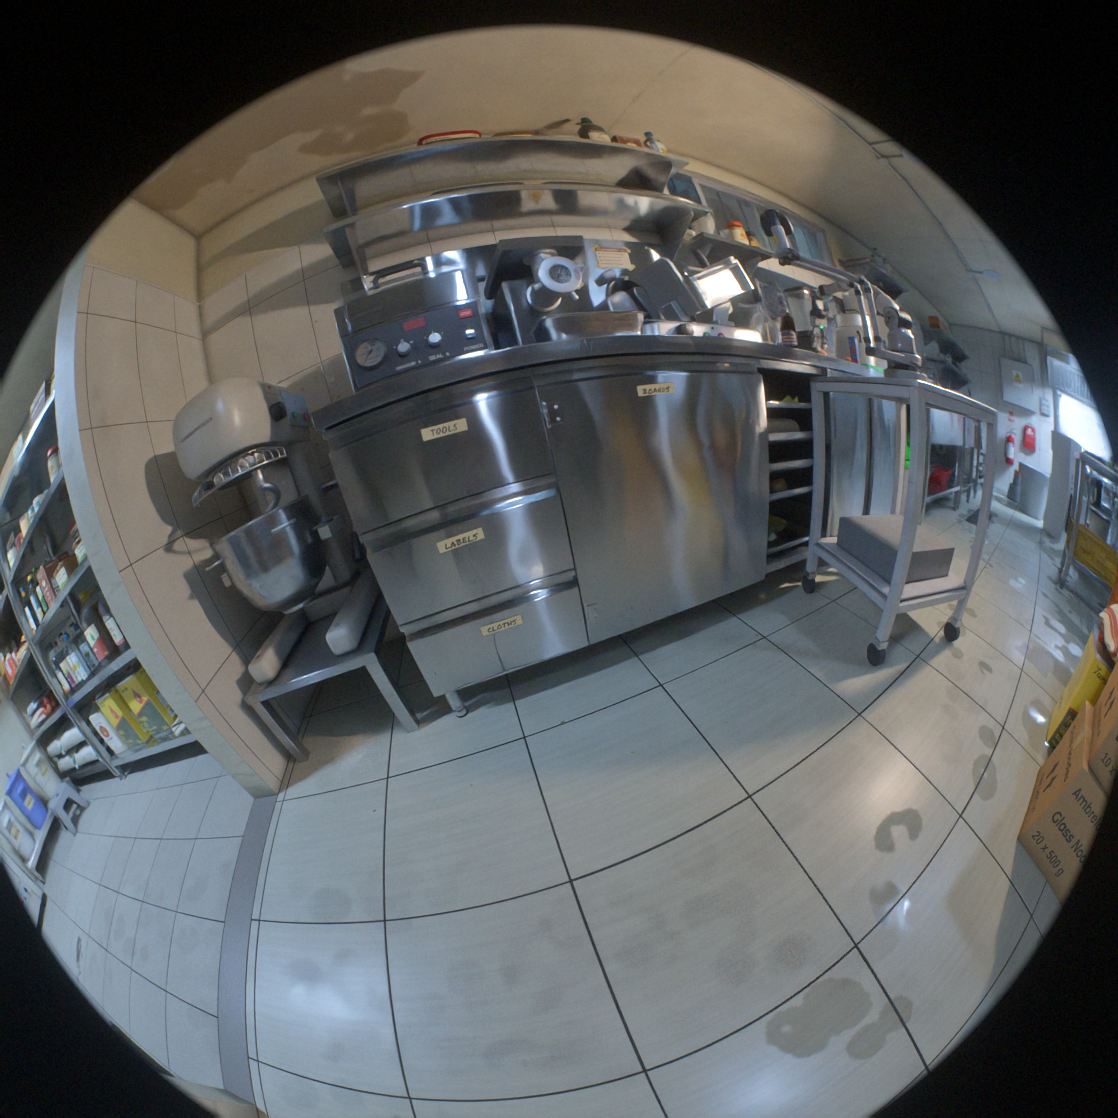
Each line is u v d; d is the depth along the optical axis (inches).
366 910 20.28
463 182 23.67
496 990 14.62
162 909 14.44
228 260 18.55
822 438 31.09
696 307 27.42
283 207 16.72
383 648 56.94
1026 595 21.12
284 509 27.31
